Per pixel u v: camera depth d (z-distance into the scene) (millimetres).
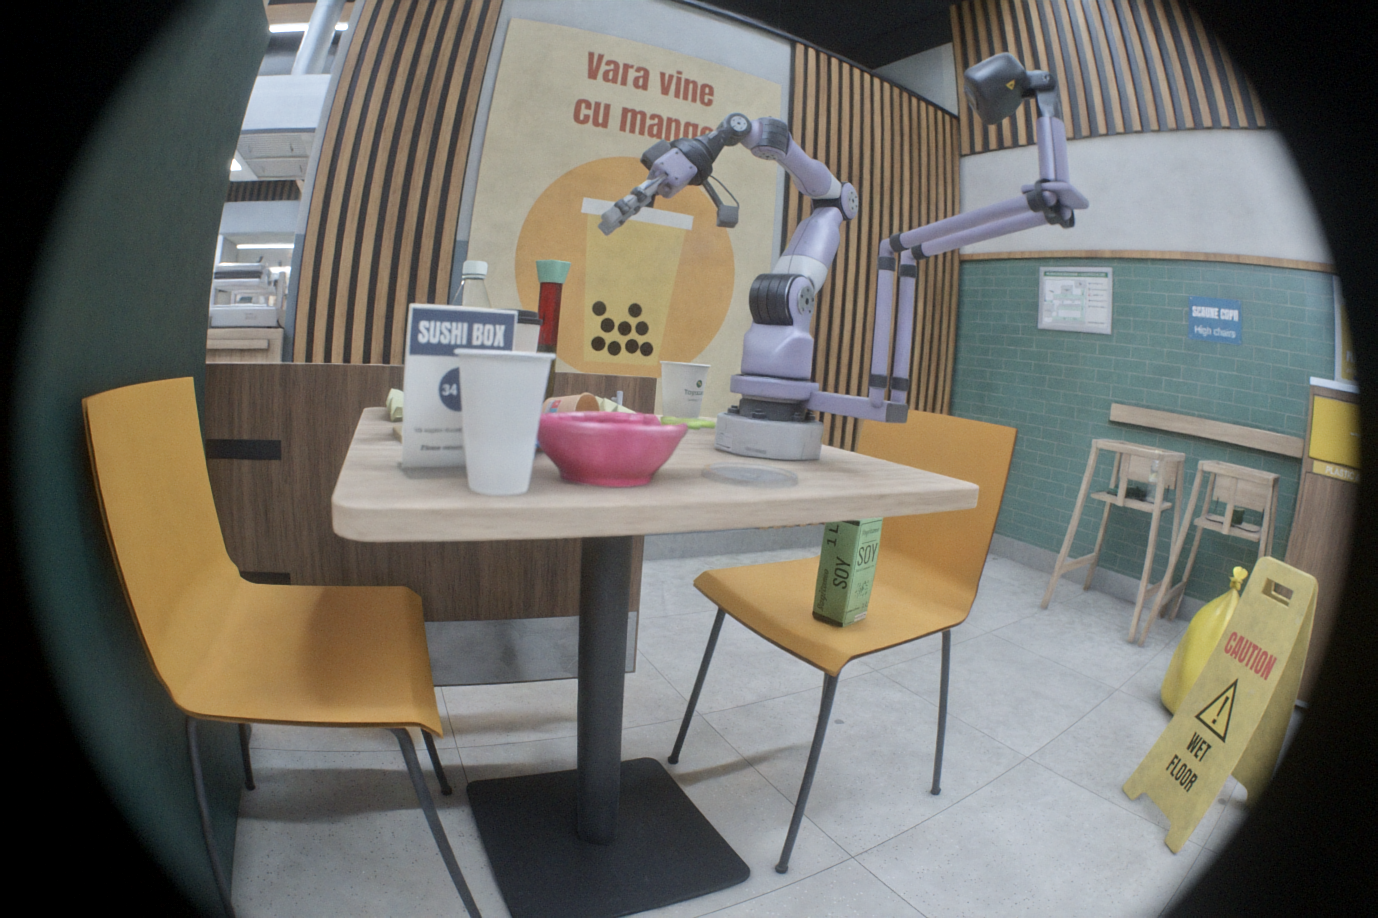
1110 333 2380
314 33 1817
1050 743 1236
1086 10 2072
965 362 3249
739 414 834
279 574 1054
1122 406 2325
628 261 2374
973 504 692
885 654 1828
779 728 1392
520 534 450
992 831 937
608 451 525
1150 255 2115
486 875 799
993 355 3066
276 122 1648
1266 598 772
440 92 1892
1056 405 2702
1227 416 1813
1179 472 1938
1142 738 1164
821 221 847
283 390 1015
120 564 409
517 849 867
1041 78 452
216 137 695
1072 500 2605
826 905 788
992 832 934
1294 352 1456
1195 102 1670
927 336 3173
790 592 1124
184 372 764
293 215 6277
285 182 6335
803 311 796
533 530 454
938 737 1071
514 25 1958
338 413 1073
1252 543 1662
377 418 858
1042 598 2335
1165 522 2109
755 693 1566
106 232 398
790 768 1221
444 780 989
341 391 1069
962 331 3260
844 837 976
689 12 2278
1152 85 1871
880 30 3573
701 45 2337
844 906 782
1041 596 2361
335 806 865
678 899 792
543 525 457
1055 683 1561
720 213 731
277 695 550
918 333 3136
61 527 344
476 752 1163
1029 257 2785
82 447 402
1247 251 1624
